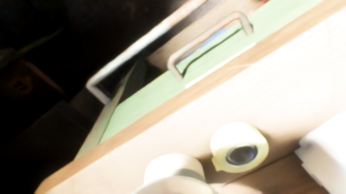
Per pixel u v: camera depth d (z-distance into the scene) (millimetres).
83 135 457
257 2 705
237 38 258
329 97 172
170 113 169
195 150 191
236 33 275
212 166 206
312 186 247
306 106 174
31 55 944
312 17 148
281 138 193
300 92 166
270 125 183
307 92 166
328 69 156
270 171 221
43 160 487
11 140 446
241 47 228
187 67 291
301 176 232
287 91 164
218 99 161
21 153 468
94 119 516
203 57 282
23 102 552
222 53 249
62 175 213
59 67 1001
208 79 175
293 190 247
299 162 218
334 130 180
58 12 856
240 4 703
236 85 156
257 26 247
